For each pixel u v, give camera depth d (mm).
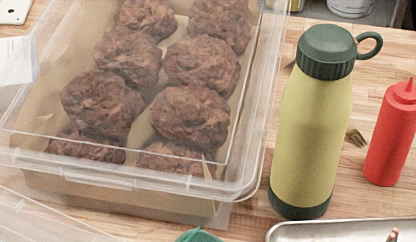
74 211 884
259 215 889
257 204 903
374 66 1133
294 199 848
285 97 762
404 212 900
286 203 861
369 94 1078
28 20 1199
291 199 850
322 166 802
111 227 867
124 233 860
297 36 1189
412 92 831
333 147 784
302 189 830
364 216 893
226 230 869
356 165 962
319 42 696
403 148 876
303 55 705
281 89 1081
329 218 889
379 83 1100
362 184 935
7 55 1037
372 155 908
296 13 2391
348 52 696
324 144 771
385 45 1178
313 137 761
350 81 737
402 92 830
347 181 938
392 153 881
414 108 825
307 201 847
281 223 849
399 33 1206
